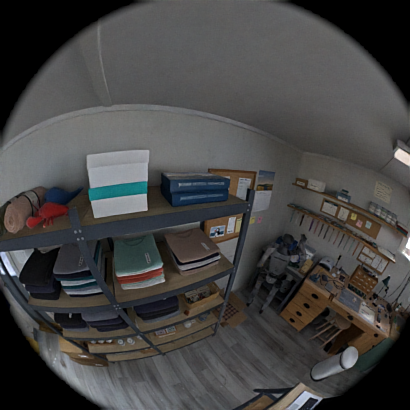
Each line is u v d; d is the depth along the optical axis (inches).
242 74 11.36
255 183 49.86
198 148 33.65
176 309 29.41
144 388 16.93
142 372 25.25
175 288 23.57
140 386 17.27
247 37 4.48
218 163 38.51
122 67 7.46
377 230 30.75
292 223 75.13
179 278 26.08
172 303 26.91
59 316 11.77
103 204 13.92
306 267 51.38
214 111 28.54
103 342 22.55
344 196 42.10
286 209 71.96
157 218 16.69
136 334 22.83
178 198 19.28
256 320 59.62
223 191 23.07
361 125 10.42
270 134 43.98
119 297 18.64
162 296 22.24
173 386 22.23
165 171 31.60
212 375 30.26
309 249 64.20
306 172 62.73
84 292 15.33
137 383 18.33
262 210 58.63
